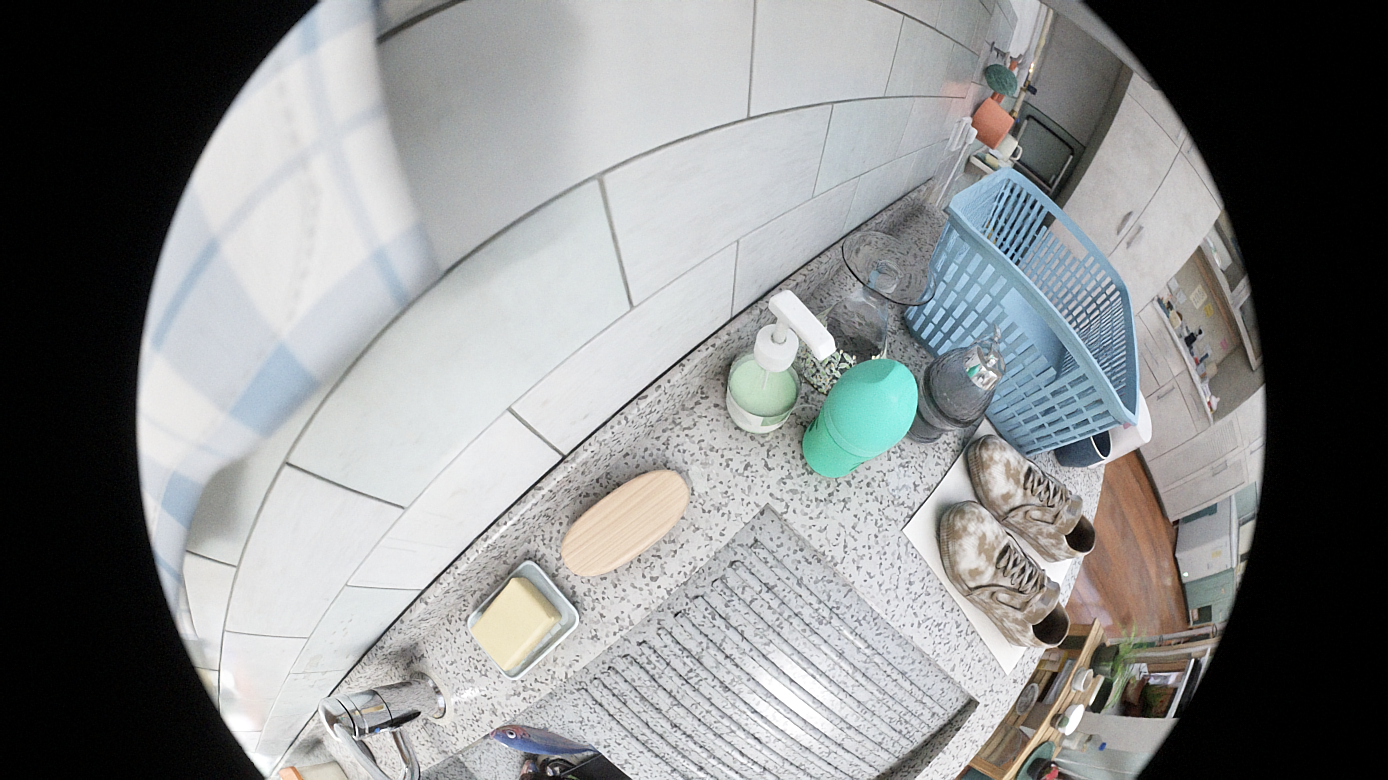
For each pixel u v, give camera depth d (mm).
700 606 325
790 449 353
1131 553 932
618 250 178
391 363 113
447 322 126
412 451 151
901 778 211
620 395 289
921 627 276
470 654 266
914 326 409
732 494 337
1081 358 194
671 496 299
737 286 301
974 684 238
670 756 282
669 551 317
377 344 102
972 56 211
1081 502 230
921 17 122
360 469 124
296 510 92
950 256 278
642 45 86
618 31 74
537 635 252
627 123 116
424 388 136
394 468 146
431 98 54
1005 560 243
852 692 280
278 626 85
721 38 99
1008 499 286
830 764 251
